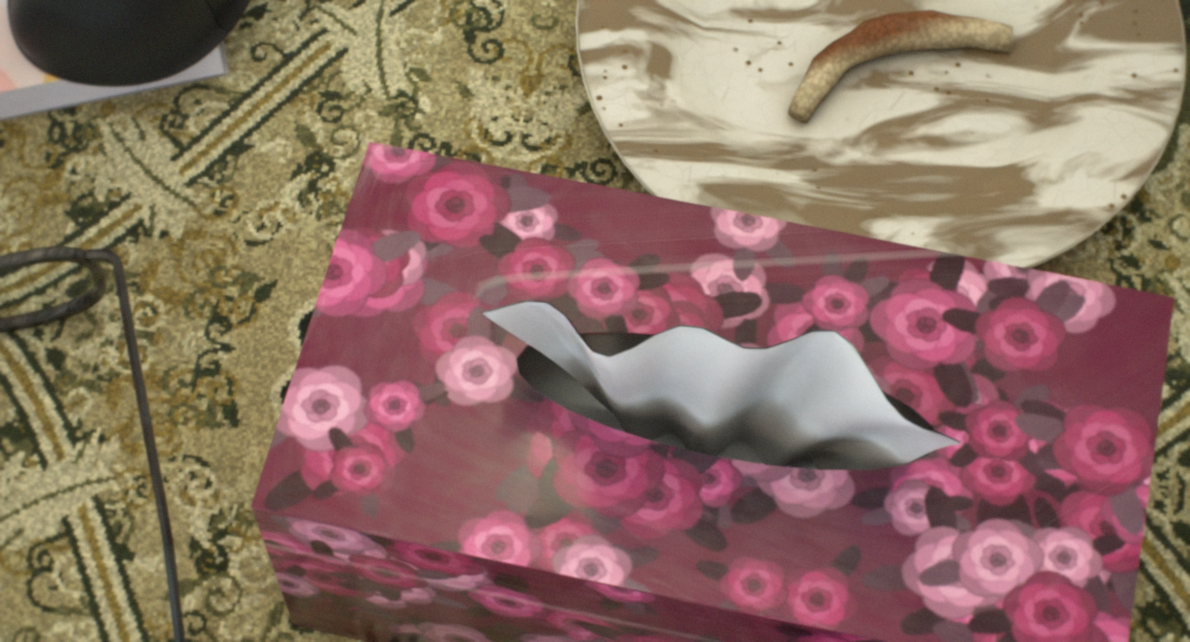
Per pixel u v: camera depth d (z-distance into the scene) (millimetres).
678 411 654
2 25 793
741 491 633
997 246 746
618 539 627
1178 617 705
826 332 601
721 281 664
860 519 629
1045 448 638
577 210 675
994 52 796
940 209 759
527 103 795
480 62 803
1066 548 624
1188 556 715
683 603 621
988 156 776
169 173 783
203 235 772
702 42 798
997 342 654
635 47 785
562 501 632
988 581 620
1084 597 617
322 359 653
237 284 763
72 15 758
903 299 661
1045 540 625
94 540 720
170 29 771
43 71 782
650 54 785
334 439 641
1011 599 617
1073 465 636
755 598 618
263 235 771
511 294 662
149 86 797
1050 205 754
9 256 721
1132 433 640
